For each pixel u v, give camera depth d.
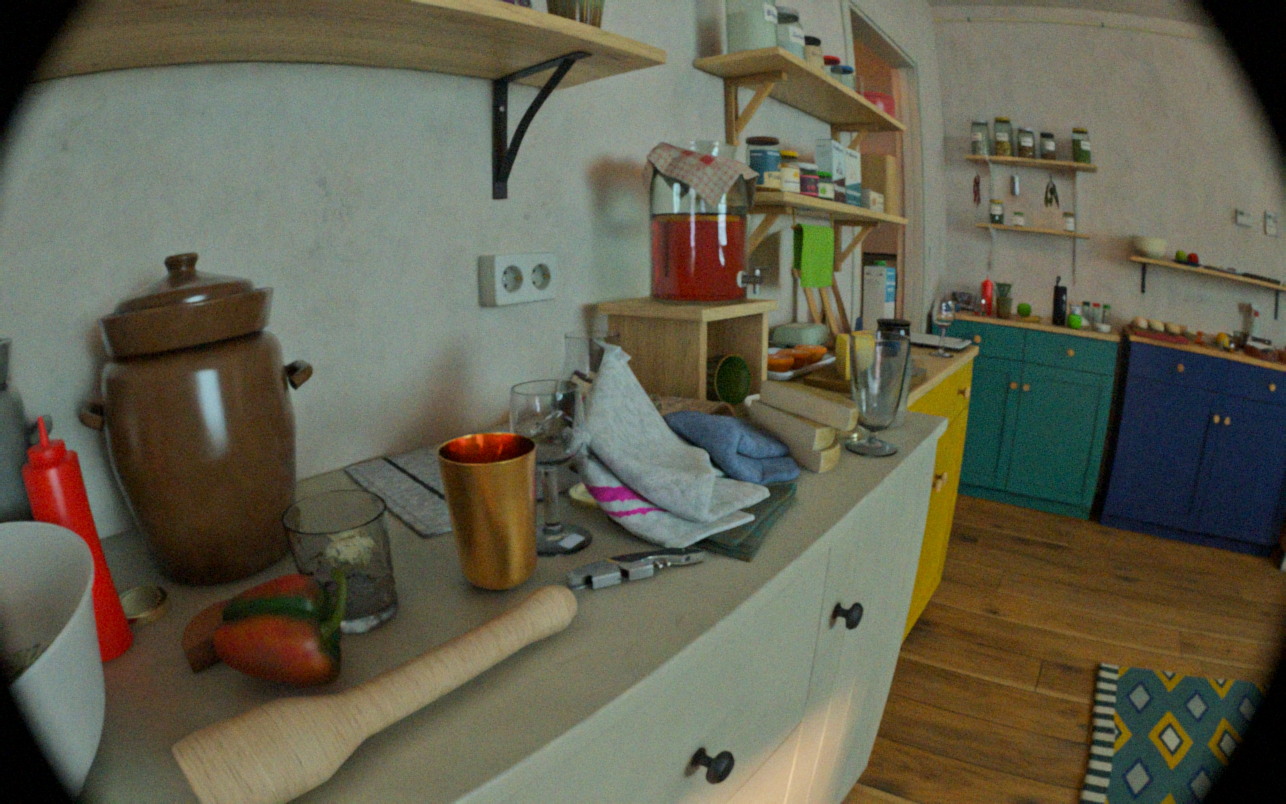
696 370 0.942
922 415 0.967
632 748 0.400
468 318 0.884
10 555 0.243
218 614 0.370
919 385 1.183
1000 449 2.594
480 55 0.701
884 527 0.779
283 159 0.622
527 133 0.902
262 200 0.614
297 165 0.639
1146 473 2.077
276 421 0.481
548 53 0.720
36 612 0.248
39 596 0.251
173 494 0.402
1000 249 2.794
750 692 0.537
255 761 0.217
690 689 0.447
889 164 1.652
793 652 0.601
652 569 0.505
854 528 0.675
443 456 0.481
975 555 2.192
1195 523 1.901
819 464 0.727
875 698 1.002
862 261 3.337
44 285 0.410
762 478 0.696
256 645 0.302
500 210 0.893
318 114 0.642
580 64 0.780
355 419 0.766
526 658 0.396
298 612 0.325
